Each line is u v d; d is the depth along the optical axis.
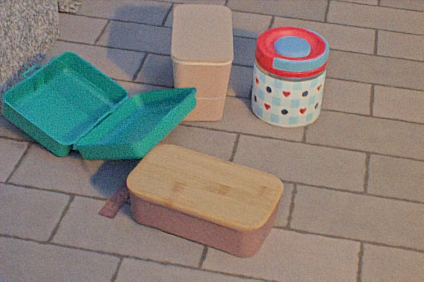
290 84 1.304
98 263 1.085
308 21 1.660
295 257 1.111
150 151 1.180
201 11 1.399
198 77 1.294
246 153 1.294
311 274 1.087
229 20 1.377
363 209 1.198
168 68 1.489
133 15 1.645
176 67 1.287
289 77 1.297
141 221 1.140
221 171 1.149
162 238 1.129
